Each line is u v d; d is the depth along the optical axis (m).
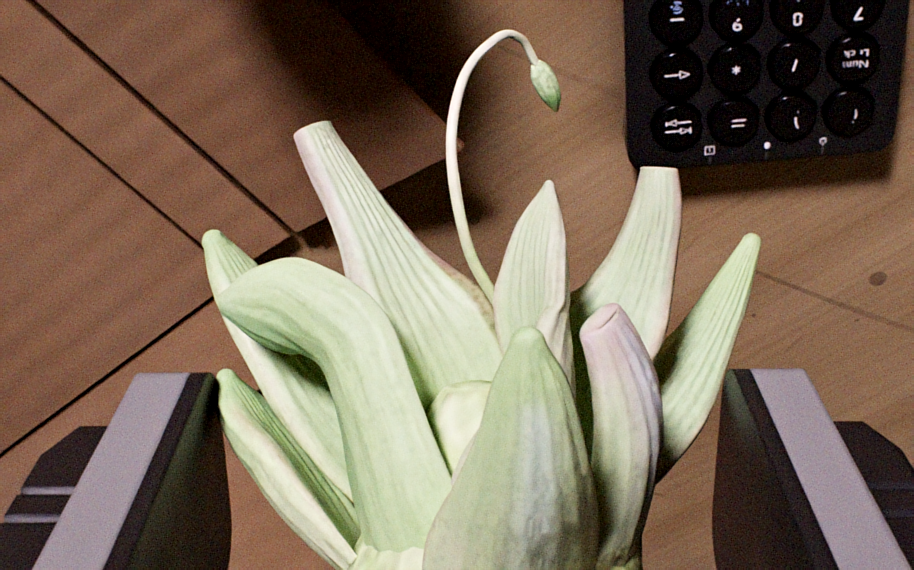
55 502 0.102
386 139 0.403
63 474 0.106
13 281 0.469
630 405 0.095
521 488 0.085
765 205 0.454
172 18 0.385
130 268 0.465
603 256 0.468
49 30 0.400
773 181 0.448
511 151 0.439
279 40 0.382
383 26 0.409
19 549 0.096
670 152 0.421
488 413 0.083
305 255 0.466
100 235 0.456
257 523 0.523
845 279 0.475
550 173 0.445
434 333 0.109
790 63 0.401
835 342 0.495
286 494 0.109
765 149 0.421
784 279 0.475
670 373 0.118
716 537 0.123
